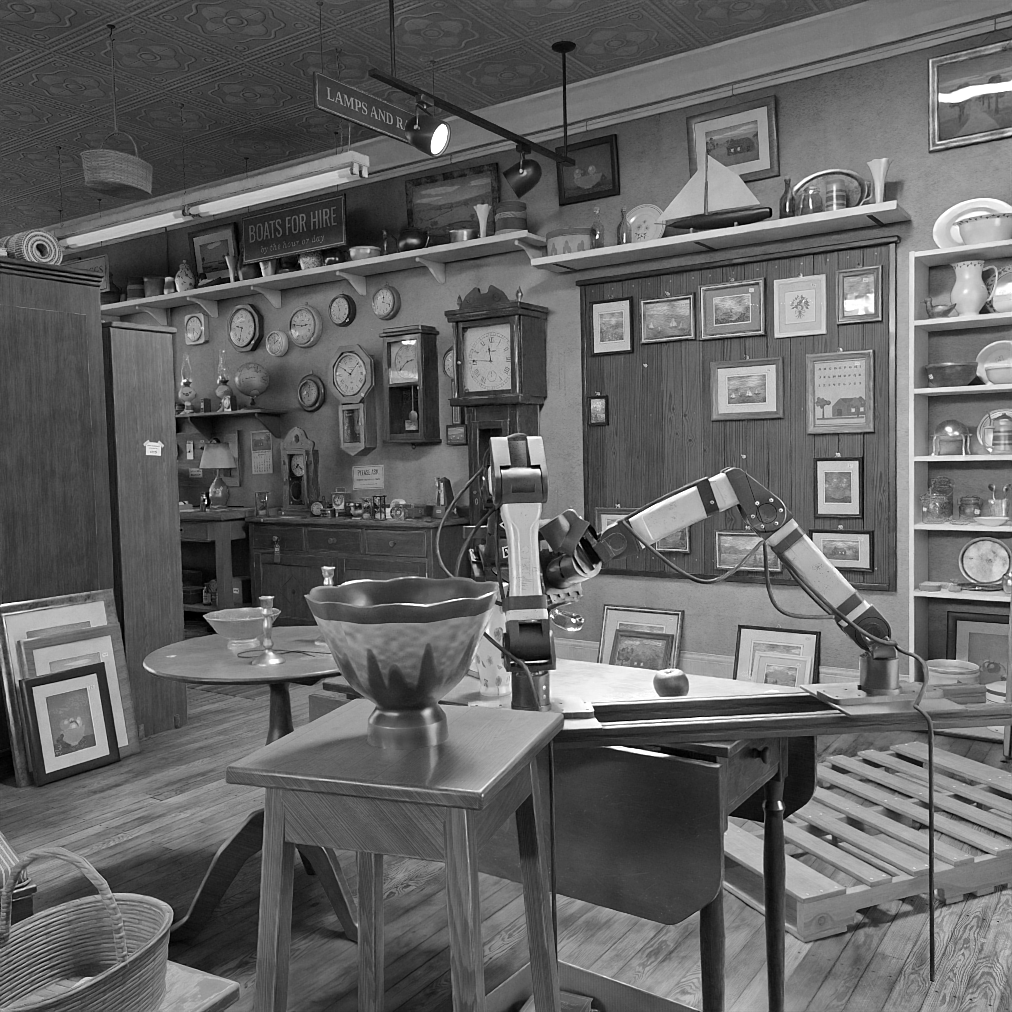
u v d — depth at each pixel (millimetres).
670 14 4239
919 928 2389
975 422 4136
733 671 4722
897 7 4140
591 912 2503
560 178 5172
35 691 3641
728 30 4417
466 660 1091
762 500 1594
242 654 2437
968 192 4101
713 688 1855
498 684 1834
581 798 1602
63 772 3657
